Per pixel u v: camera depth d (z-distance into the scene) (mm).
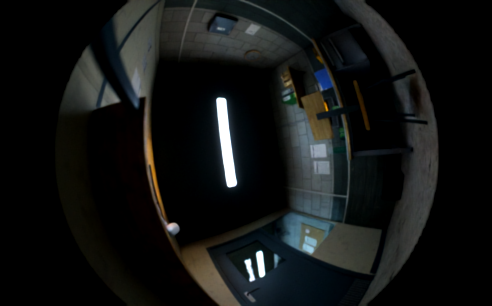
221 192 1976
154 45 776
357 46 469
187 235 1603
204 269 1010
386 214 724
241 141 2211
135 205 278
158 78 1452
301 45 1454
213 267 1064
